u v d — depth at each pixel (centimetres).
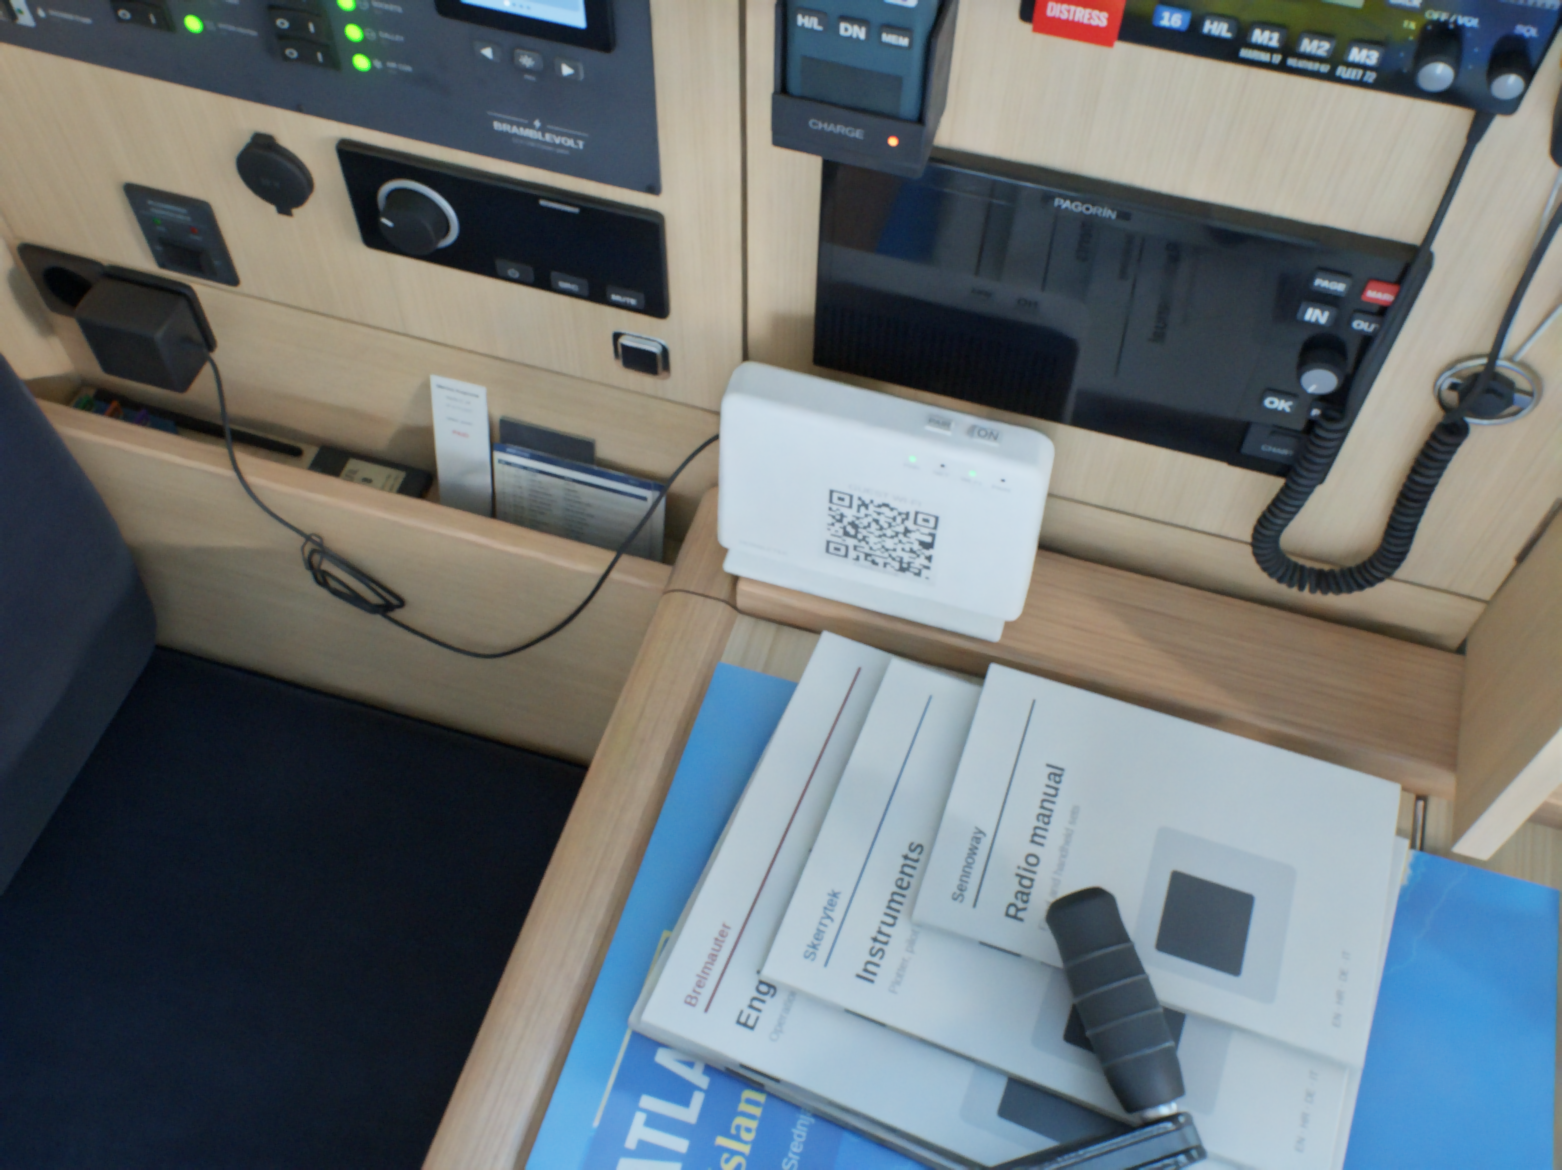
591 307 86.3
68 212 93.7
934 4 60.1
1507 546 80.2
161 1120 98.8
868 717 81.1
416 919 106.3
